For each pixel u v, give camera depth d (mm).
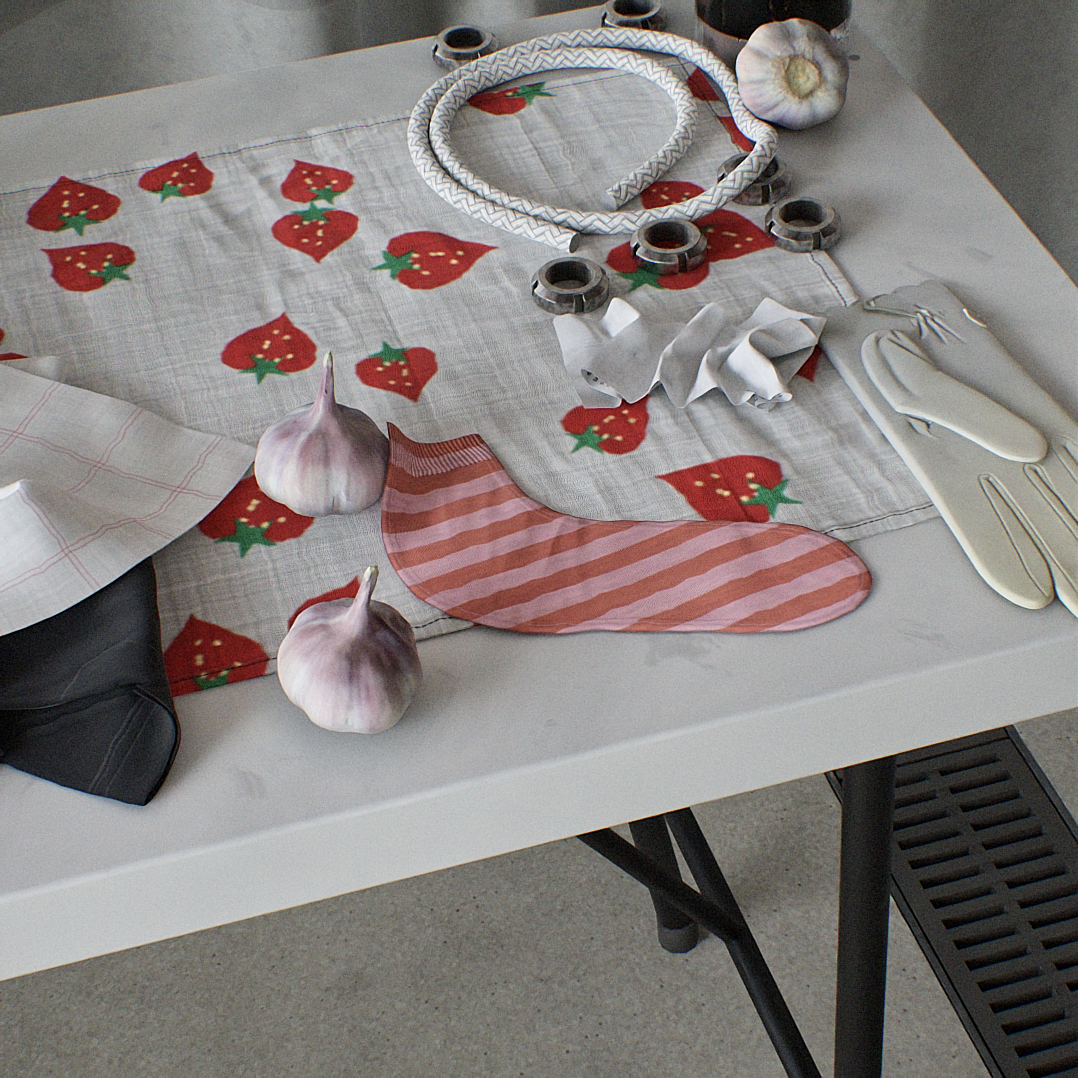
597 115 1283
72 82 1553
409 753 939
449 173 1233
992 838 1883
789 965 1795
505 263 1183
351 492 1021
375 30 1614
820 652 973
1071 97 1793
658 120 1277
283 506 1051
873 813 1169
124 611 978
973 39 1692
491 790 932
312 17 1509
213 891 921
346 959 1814
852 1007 1252
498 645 983
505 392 1106
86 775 932
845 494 1044
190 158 1265
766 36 1237
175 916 924
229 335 1146
